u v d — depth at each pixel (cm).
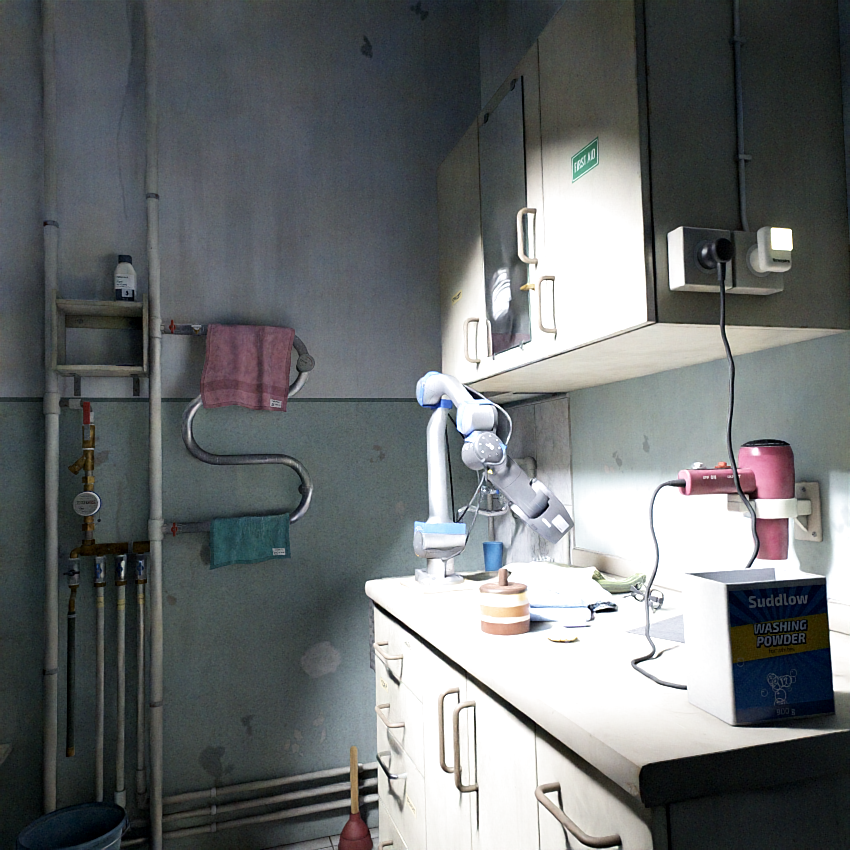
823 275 111.2
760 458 116.0
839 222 112.7
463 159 170.1
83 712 207.7
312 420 232.8
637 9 103.8
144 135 222.6
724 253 97.3
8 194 210.2
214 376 214.7
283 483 228.8
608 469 180.0
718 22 107.9
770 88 110.2
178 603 217.1
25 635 204.5
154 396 210.1
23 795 202.1
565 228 123.2
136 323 217.4
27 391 208.4
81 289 214.5
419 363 245.3
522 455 226.0
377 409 239.7
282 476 228.8
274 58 236.5
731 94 107.9
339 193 240.4
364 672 233.0
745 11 109.6
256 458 217.9
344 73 243.5
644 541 165.8
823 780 74.5
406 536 240.0
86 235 215.8
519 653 106.4
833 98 113.8
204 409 222.8
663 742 72.0
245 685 221.6
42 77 215.0
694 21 106.6
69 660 191.8
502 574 121.3
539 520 146.2
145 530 215.6
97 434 213.2
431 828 134.3
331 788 224.8
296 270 234.4
